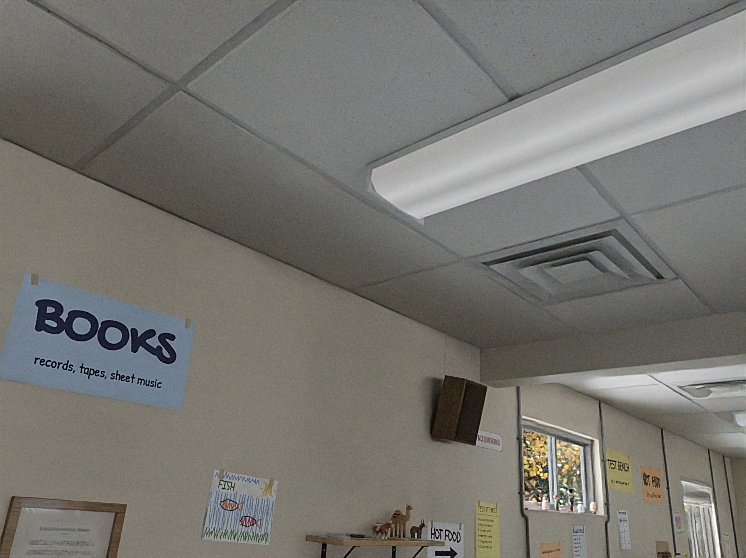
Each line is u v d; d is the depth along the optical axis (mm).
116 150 1644
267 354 2188
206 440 1920
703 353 2542
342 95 1362
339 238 2088
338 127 1479
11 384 1524
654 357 2678
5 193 1612
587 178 1629
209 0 1124
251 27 1192
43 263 1651
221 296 2088
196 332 1980
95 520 1599
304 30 1182
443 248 2123
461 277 2353
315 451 2263
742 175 1547
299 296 2375
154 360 1841
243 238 2141
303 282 2409
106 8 1158
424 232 1999
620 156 1509
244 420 2049
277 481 2097
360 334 2605
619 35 1135
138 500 1709
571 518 3765
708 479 6498
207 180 1768
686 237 1900
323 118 1448
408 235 2029
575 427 4102
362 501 2394
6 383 1515
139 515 1702
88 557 1564
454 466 2924
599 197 1707
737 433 5554
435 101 1360
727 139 1410
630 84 1155
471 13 1112
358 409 2493
